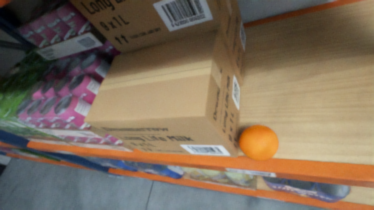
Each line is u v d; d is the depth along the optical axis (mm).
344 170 353
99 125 419
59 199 1543
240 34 547
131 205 1239
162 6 371
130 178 1350
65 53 592
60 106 456
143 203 1210
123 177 1376
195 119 302
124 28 438
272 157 417
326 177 362
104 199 1354
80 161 1123
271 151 374
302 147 401
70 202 1476
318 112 423
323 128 403
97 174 1505
